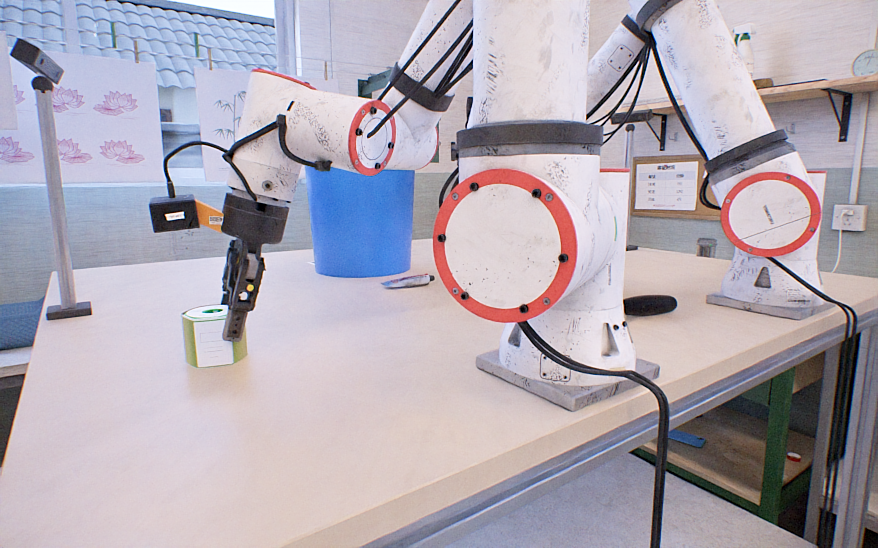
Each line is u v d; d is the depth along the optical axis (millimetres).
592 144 381
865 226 1747
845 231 1794
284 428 451
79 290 1022
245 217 582
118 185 1894
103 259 1850
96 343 689
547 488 467
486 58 385
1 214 1673
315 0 2167
